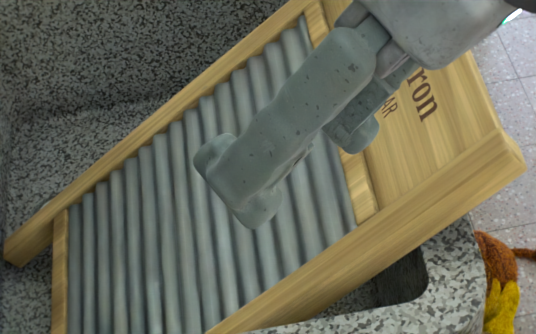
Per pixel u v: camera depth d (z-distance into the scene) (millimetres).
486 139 726
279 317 790
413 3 329
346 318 720
